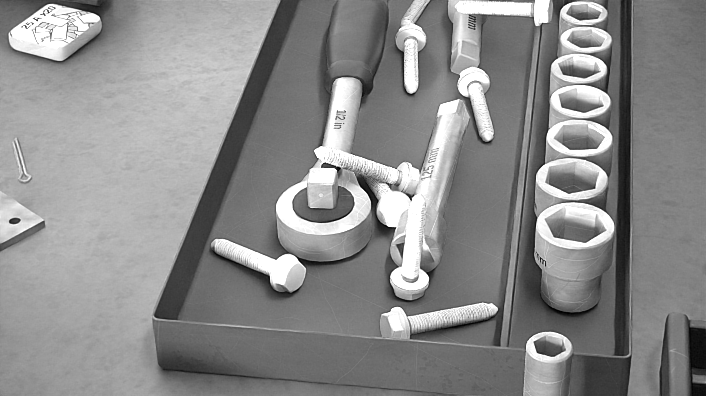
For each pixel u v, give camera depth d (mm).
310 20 873
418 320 636
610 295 663
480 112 772
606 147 685
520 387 607
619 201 721
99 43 859
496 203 722
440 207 690
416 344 602
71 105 805
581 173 677
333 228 675
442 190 699
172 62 840
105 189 741
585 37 776
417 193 697
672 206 718
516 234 670
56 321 660
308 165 752
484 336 643
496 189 731
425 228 665
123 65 839
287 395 618
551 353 552
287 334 609
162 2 898
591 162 683
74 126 788
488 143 764
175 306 652
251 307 662
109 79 827
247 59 841
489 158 753
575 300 646
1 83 826
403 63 831
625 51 835
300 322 653
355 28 810
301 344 611
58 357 640
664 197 724
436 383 612
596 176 671
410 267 655
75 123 791
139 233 711
